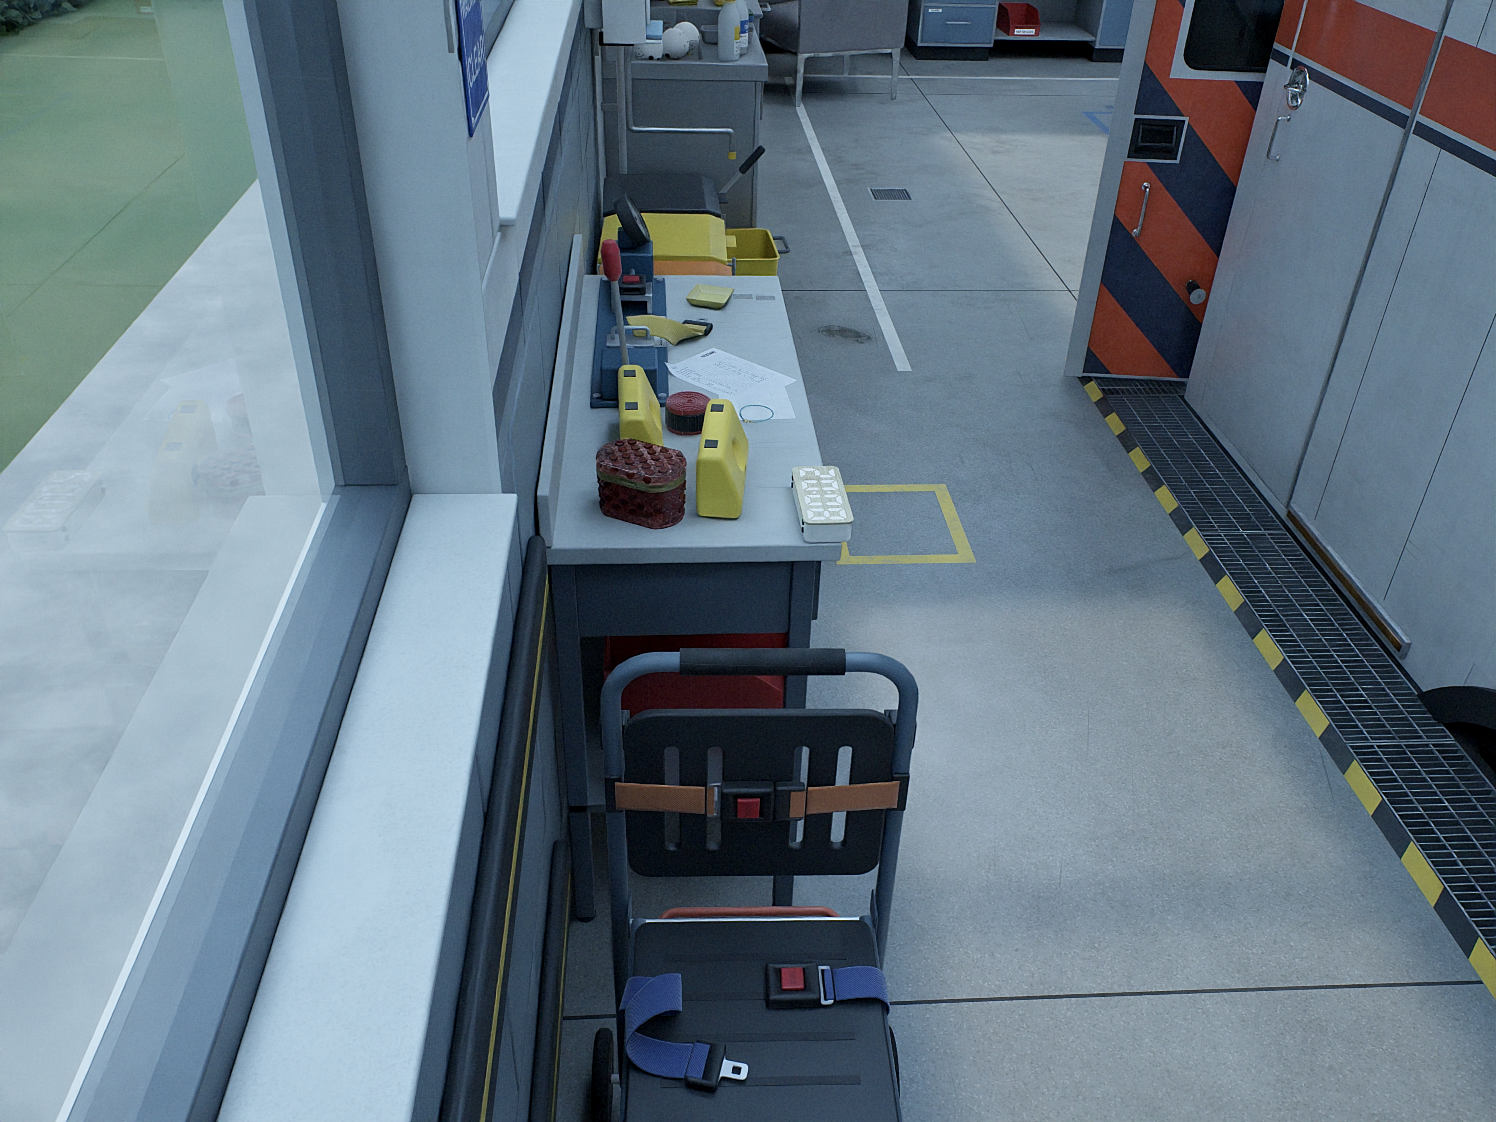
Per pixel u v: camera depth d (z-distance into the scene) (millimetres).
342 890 925
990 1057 2090
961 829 2522
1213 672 2980
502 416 1432
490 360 1337
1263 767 2708
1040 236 5576
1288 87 3472
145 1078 754
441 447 1373
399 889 927
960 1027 2136
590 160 3540
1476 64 2740
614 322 2475
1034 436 3966
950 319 4747
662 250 3264
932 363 4407
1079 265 5281
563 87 2515
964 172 6362
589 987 2178
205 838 913
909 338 4584
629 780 1578
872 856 1674
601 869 2402
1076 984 2218
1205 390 4075
